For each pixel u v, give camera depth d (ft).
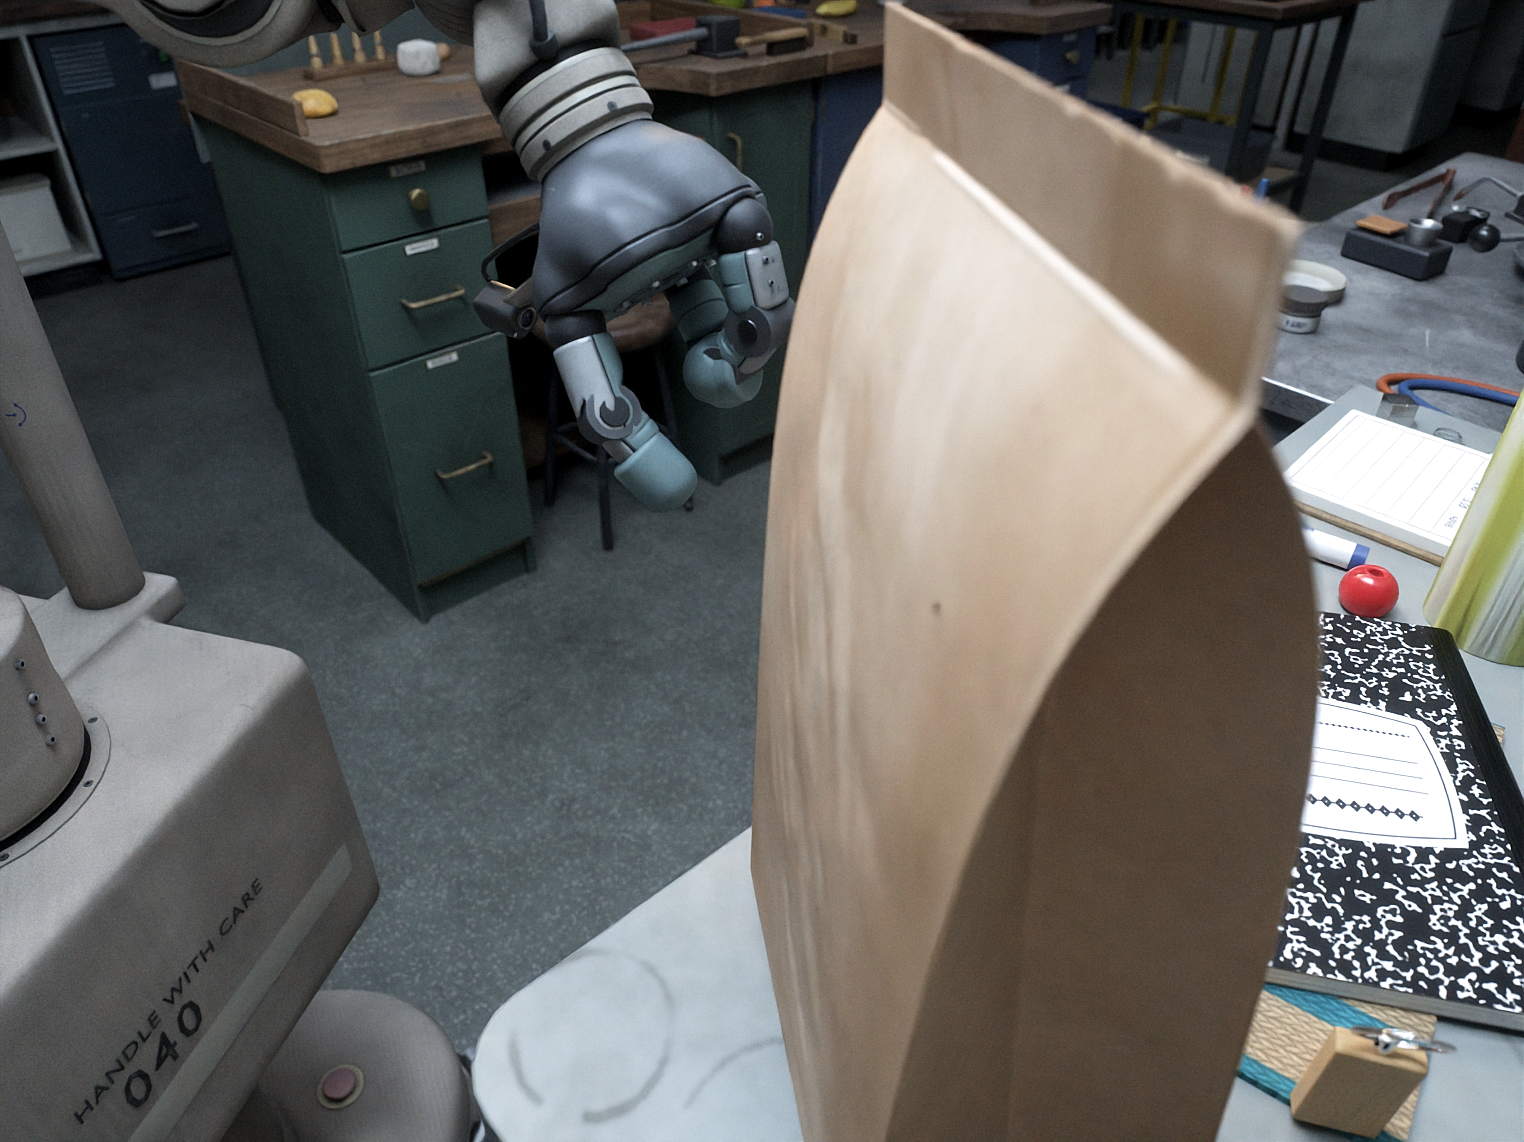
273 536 7.723
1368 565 1.988
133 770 2.168
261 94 5.244
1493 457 1.823
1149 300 0.512
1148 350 0.511
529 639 6.778
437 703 6.290
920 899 0.669
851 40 7.078
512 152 7.552
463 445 6.421
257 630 6.837
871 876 0.767
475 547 6.832
